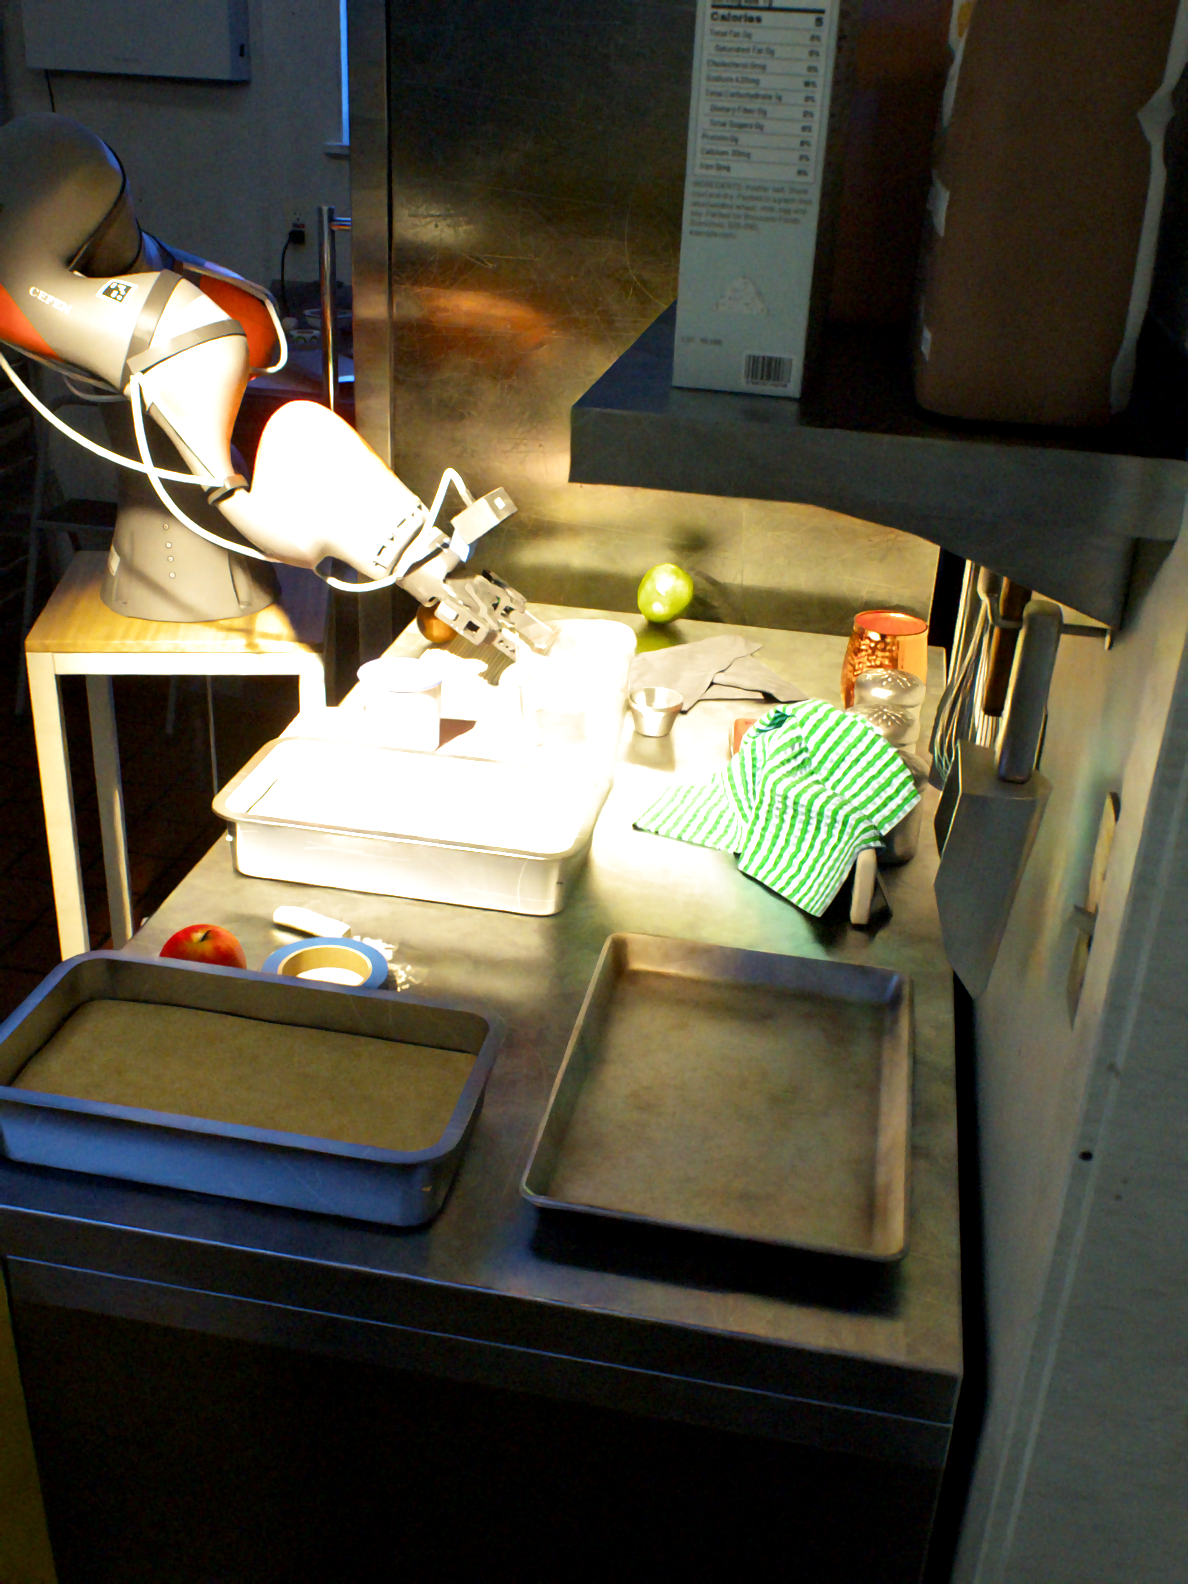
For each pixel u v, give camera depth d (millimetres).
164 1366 1011
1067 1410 744
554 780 1430
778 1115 1094
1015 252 674
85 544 4078
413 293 1978
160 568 2064
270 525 1647
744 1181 1029
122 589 2107
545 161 1883
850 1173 1042
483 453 2049
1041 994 918
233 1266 962
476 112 1874
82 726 3780
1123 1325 717
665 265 1908
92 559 2296
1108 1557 778
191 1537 1078
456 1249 962
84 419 3932
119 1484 1069
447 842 1295
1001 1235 958
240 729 3808
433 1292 940
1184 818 609
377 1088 1049
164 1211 980
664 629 1964
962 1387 1052
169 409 1624
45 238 1570
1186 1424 734
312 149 3552
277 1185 974
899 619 1706
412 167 1914
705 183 714
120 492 2078
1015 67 645
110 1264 981
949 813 928
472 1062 1080
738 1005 1214
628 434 710
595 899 1353
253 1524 1060
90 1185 998
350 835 1303
